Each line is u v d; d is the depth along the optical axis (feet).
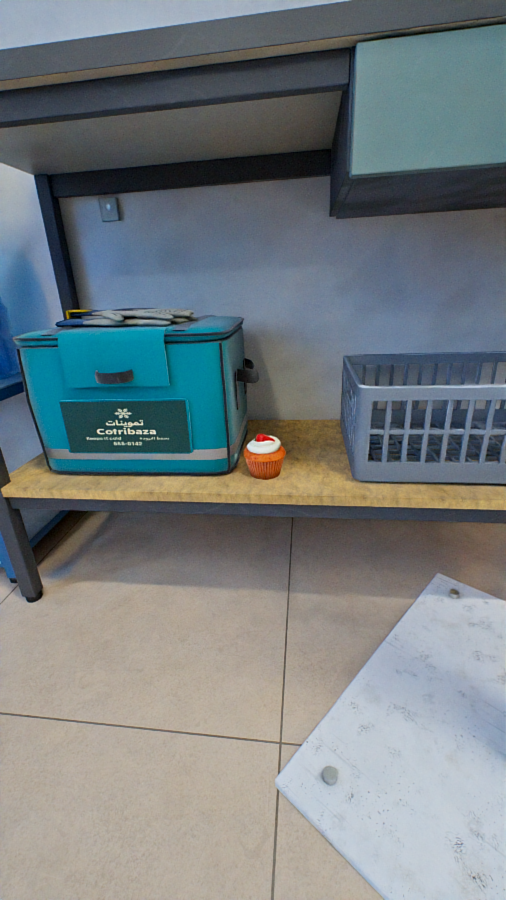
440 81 1.421
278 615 2.563
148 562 3.117
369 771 1.695
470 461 2.369
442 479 2.186
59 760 1.828
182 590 2.813
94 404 2.307
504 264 2.800
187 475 2.449
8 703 2.094
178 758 1.813
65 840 1.560
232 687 2.120
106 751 1.854
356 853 1.455
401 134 1.492
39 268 3.216
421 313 2.987
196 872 1.458
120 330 2.176
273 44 1.425
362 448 2.179
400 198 2.105
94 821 1.612
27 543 2.657
